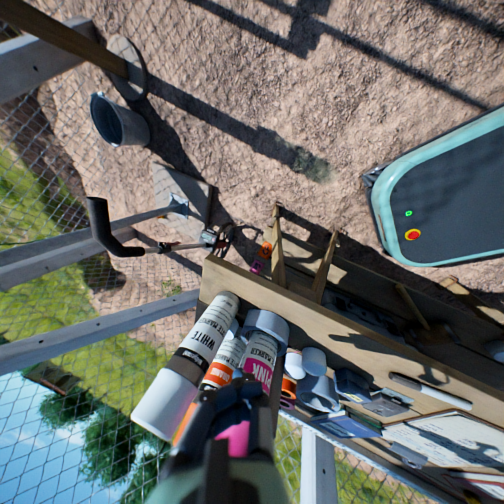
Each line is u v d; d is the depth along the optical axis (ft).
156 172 3.511
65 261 3.665
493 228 1.732
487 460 1.186
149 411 0.593
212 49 2.326
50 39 1.938
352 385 1.094
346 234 3.063
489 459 1.171
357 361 1.108
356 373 1.182
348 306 2.386
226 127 2.782
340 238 3.138
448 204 1.749
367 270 2.300
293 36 2.022
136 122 2.970
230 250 4.224
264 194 3.172
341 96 2.156
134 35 2.532
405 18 1.713
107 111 2.918
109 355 16.029
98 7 2.497
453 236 1.880
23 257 1.707
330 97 2.194
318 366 1.079
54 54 2.412
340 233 3.089
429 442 1.318
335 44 1.949
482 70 1.725
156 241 5.022
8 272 2.932
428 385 1.006
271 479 0.303
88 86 3.187
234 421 0.513
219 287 1.177
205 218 3.751
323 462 2.259
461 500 1.757
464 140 1.486
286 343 1.034
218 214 3.762
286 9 1.932
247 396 0.528
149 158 3.582
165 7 2.257
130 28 2.503
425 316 2.373
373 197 2.136
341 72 2.048
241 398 0.532
